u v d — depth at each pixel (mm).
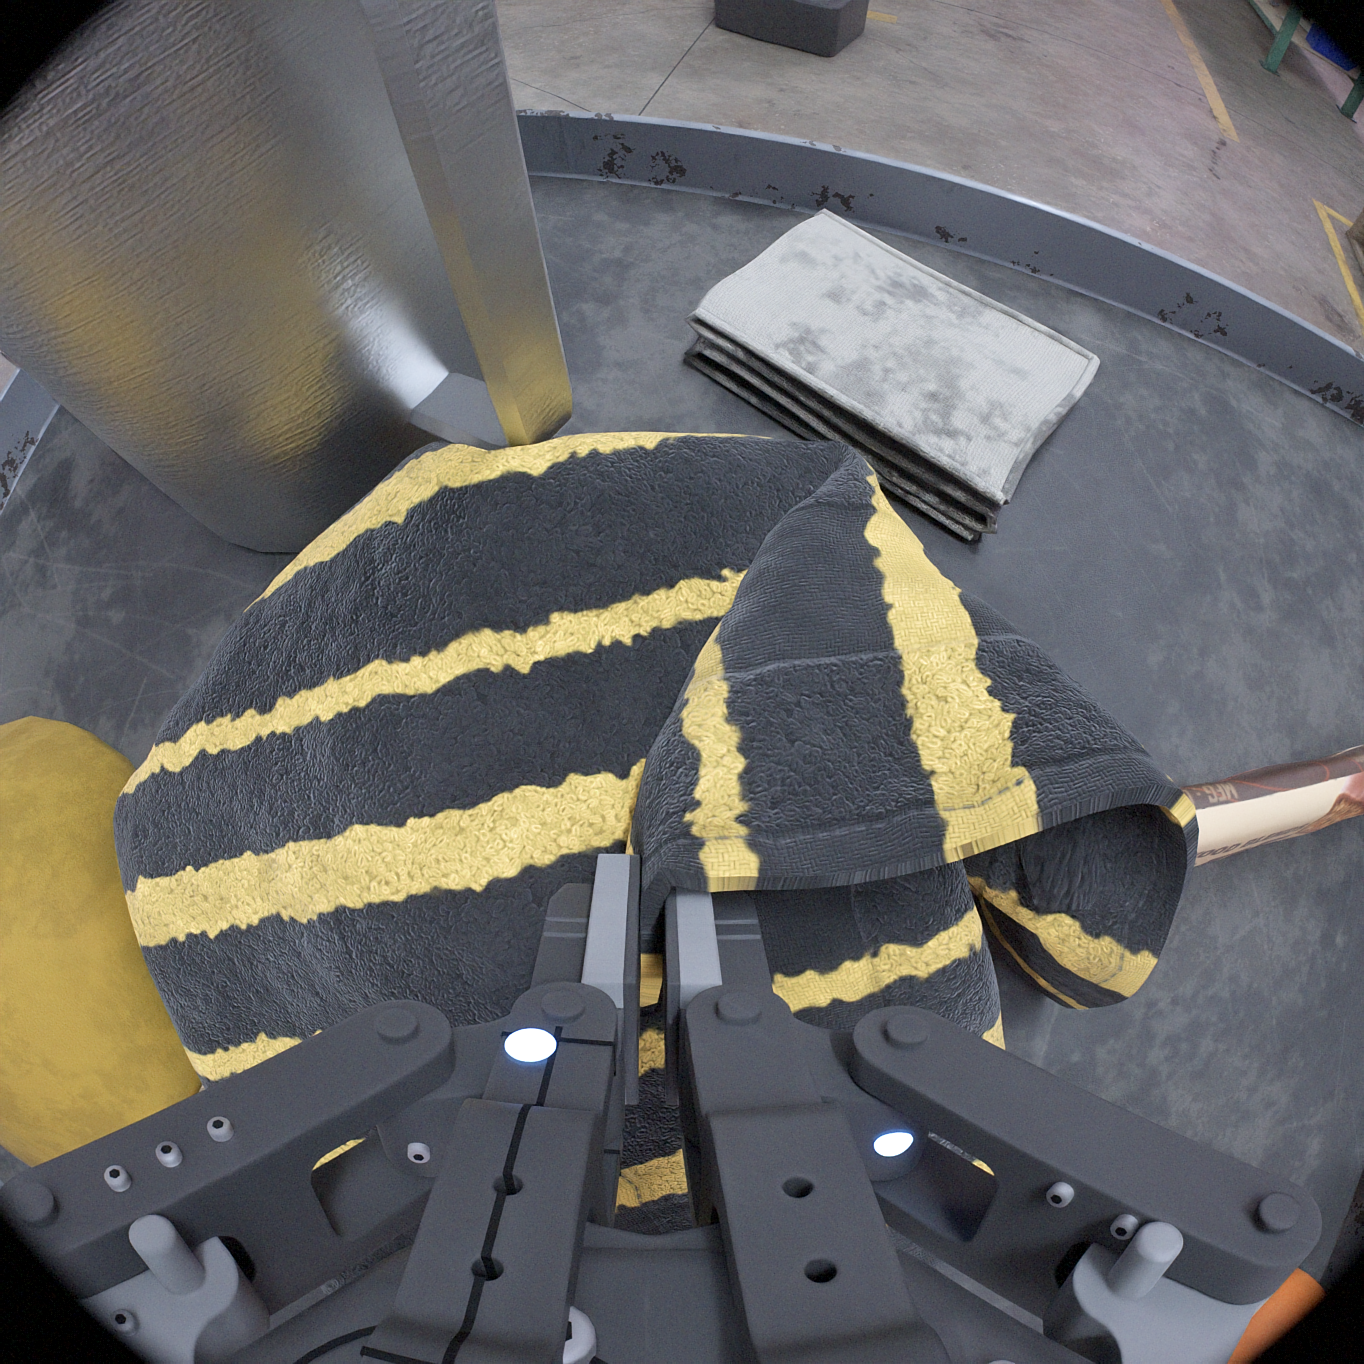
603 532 146
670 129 229
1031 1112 65
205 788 148
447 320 168
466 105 77
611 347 229
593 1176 59
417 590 145
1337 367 208
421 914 134
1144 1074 159
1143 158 1493
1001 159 1451
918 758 118
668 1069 94
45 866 143
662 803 120
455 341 176
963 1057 74
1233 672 192
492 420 167
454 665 144
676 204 251
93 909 148
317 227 116
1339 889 170
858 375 200
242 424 146
